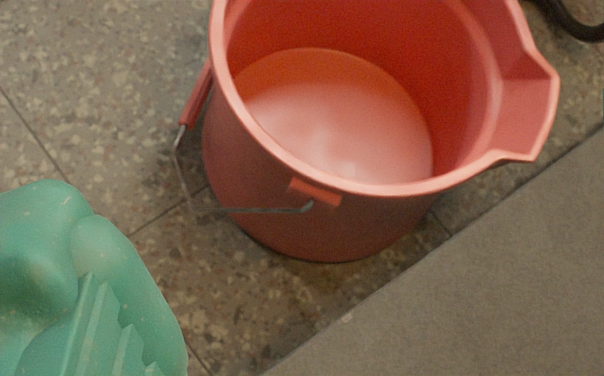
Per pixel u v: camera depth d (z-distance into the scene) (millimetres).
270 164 1181
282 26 1408
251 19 1330
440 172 1404
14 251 112
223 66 1162
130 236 1358
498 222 486
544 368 467
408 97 1475
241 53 1394
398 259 1404
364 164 1433
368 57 1475
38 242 114
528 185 495
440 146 1427
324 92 1458
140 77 1430
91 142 1390
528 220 488
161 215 1373
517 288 477
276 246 1359
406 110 1468
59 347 109
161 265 1352
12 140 1374
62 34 1432
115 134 1398
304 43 1464
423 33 1380
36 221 117
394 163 1440
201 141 1414
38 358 109
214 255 1367
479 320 469
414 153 1450
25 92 1397
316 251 1344
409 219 1316
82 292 115
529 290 477
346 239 1310
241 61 1419
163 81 1433
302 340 1349
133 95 1420
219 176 1339
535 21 1554
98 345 112
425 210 1342
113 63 1430
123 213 1366
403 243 1412
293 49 1470
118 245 121
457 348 464
